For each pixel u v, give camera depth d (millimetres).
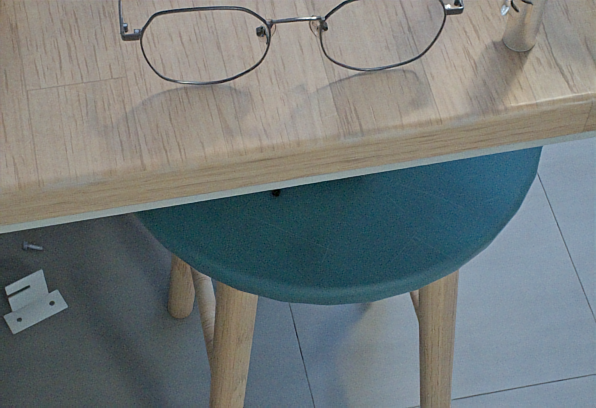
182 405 1295
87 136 542
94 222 1409
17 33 571
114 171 534
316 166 556
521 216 1429
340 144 548
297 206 887
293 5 585
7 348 1324
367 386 1311
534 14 554
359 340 1340
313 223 880
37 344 1327
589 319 1361
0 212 535
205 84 558
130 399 1297
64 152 538
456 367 1326
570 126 573
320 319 1352
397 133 550
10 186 528
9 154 536
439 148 565
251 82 561
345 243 872
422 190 897
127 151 539
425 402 1162
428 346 1082
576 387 1318
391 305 1363
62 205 541
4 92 554
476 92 561
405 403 1303
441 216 886
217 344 1017
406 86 562
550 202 1440
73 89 556
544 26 582
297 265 861
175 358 1323
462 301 1368
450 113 554
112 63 564
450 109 556
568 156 1475
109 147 540
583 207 1438
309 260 864
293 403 1299
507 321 1357
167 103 553
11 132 542
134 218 1413
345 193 894
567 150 1480
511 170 908
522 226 1422
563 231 1420
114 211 625
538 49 575
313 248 869
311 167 556
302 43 573
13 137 541
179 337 1336
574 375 1326
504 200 894
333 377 1316
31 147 538
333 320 1351
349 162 559
